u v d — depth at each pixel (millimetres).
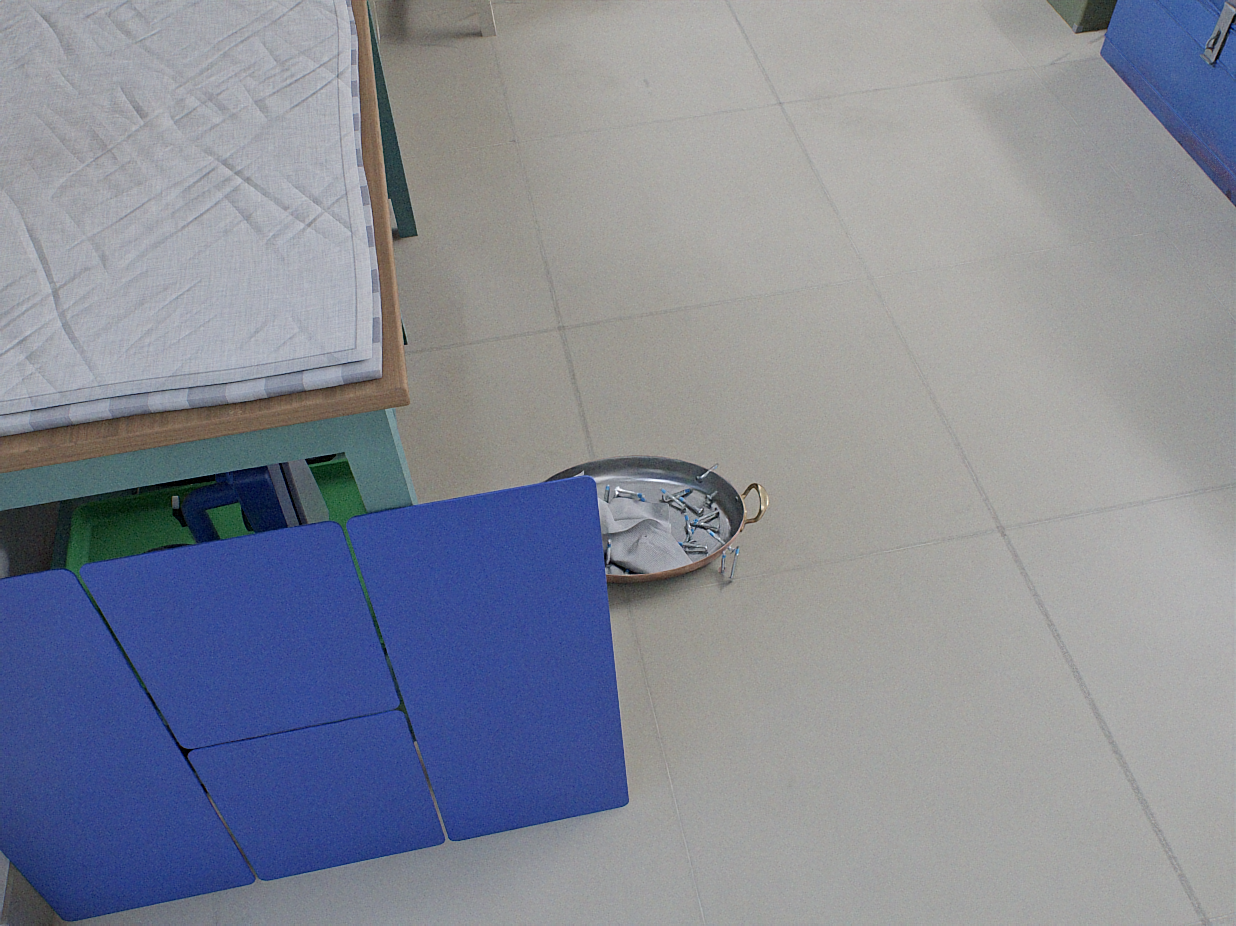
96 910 1360
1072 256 2087
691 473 1751
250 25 1177
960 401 1865
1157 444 1793
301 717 1189
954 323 1983
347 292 904
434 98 2489
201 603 1047
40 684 1078
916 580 1643
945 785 1443
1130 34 2388
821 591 1636
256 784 1252
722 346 1964
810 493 1751
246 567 1028
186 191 997
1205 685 1521
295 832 1331
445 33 2664
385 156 2029
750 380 1910
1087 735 1480
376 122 1087
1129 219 2150
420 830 1381
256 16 1189
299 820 1316
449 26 2684
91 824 1242
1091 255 2087
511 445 1834
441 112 2453
